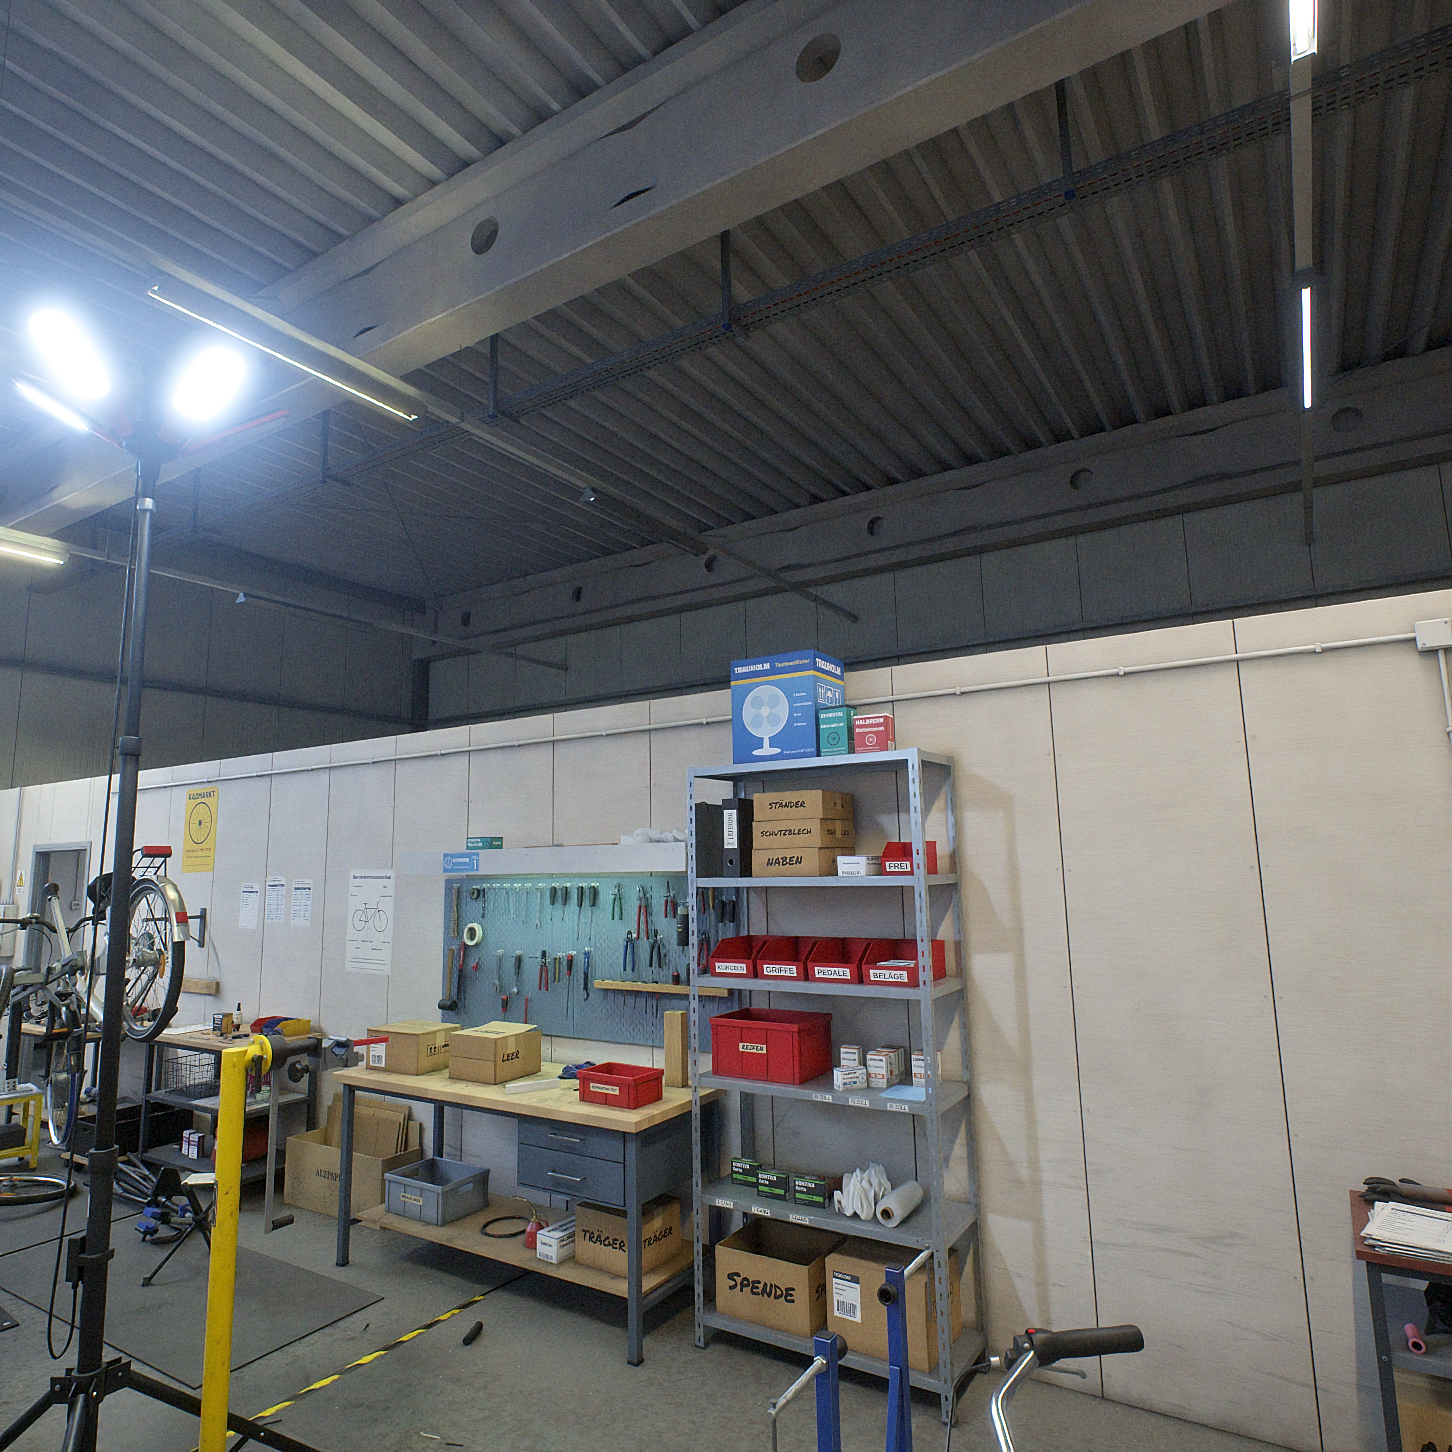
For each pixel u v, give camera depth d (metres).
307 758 5.926
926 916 3.216
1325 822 2.962
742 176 4.478
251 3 4.580
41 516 8.501
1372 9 4.810
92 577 9.766
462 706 14.249
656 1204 3.793
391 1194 4.374
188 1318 3.788
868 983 3.349
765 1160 3.875
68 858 10.316
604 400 8.678
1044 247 6.633
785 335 7.432
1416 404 7.975
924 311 7.281
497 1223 4.205
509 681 13.763
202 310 4.403
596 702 12.800
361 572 13.279
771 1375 3.289
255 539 11.941
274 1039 2.512
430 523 11.301
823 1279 3.420
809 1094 3.371
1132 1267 3.106
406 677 14.496
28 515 8.490
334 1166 4.932
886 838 3.755
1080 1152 3.233
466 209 5.706
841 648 10.864
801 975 3.493
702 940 4.107
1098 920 3.290
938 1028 3.551
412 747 5.389
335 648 13.470
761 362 8.077
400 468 9.790
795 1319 3.336
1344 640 2.993
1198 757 3.180
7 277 6.580
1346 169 5.791
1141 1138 3.137
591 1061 4.424
